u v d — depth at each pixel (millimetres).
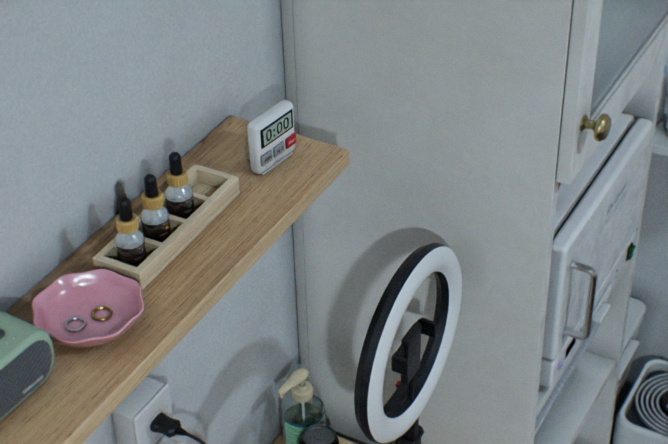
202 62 1552
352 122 1725
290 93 1752
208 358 1777
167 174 1421
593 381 2269
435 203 1731
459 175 1685
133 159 1481
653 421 2616
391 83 1658
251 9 1618
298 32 1688
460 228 1733
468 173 1676
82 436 1226
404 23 1598
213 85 1589
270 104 1730
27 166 1318
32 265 1371
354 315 1927
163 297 1362
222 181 1496
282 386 1893
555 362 1862
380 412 1571
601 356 2319
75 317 1329
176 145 1553
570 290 1811
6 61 1246
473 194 1691
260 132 1497
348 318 1937
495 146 1631
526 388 1834
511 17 1519
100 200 1446
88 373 1274
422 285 1825
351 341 1961
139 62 1438
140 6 1411
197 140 1592
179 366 1712
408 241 1792
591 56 1533
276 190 1509
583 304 1905
